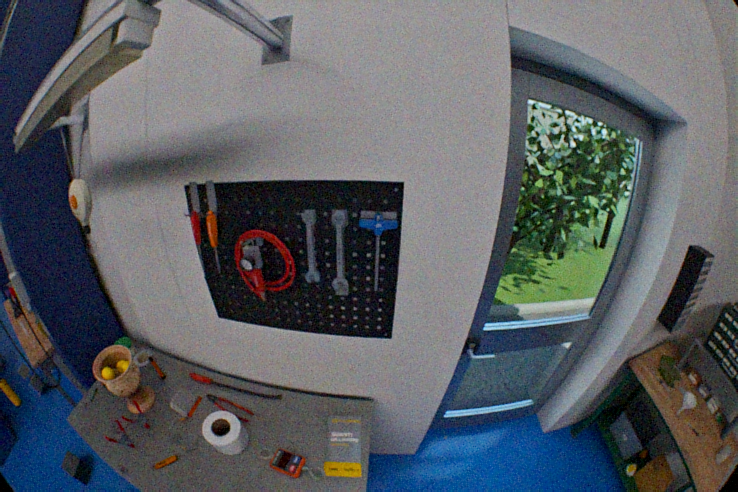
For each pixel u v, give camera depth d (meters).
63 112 0.474
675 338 0.730
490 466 1.072
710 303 0.458
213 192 0.638
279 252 0.695
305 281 0.726
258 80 0.528
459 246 0.664
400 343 0.816
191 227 0.705
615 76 0.432
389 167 0.599
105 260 0.831
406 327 0.785
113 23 0.126
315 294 0.742
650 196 0.690
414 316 0.765
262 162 0.613
